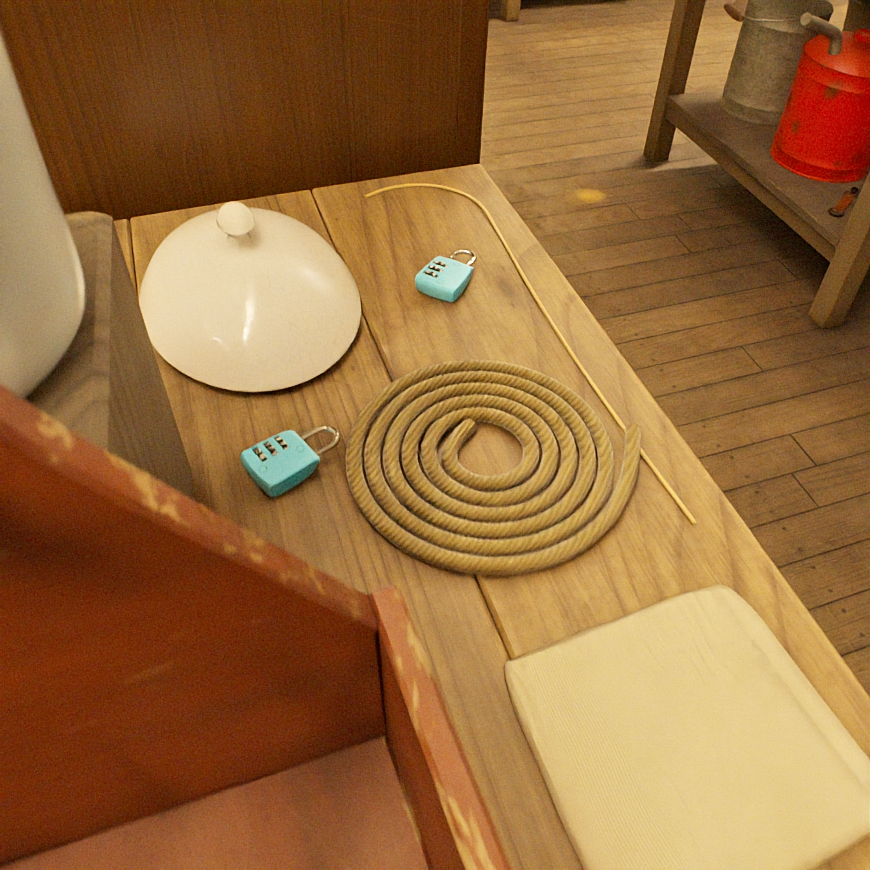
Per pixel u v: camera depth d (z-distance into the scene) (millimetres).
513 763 341
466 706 358
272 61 613
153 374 366
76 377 255
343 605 259
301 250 528
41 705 234
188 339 491
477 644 380
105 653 228
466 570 402
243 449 462
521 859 314
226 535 221
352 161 695
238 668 259
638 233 2007
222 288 495
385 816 314
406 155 708
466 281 565
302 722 302
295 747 316
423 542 410
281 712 291
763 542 1354
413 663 264
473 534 416
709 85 2648
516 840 319
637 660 368
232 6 576
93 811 294
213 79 608
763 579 407
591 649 372
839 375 1653
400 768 324
